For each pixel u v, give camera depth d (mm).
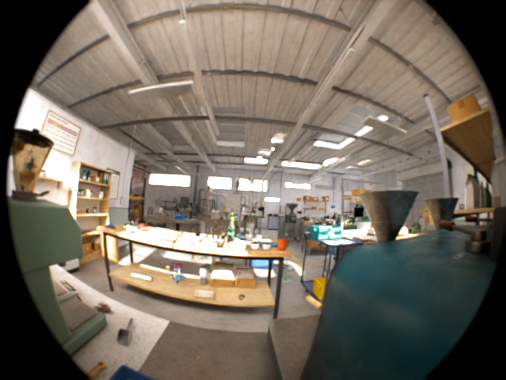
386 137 4324
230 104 3851
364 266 152
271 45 1978
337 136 5690
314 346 178
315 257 4447
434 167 3370
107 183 2585
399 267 110
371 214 256
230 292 1804
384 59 1608
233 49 2083
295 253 4944
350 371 84
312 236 2432
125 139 5635
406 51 1229
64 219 200
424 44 885
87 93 2161
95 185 2398
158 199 10459
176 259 3437
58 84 1277
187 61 2225
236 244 1793
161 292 1477
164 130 5795
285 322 396
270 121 3736
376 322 90
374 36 1280
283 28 1582
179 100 3473
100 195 2385
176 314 1456
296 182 11604
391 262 125
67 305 183
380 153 5863
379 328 83
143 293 1675
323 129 3818
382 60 1652
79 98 2174
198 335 393
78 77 1518
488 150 278
